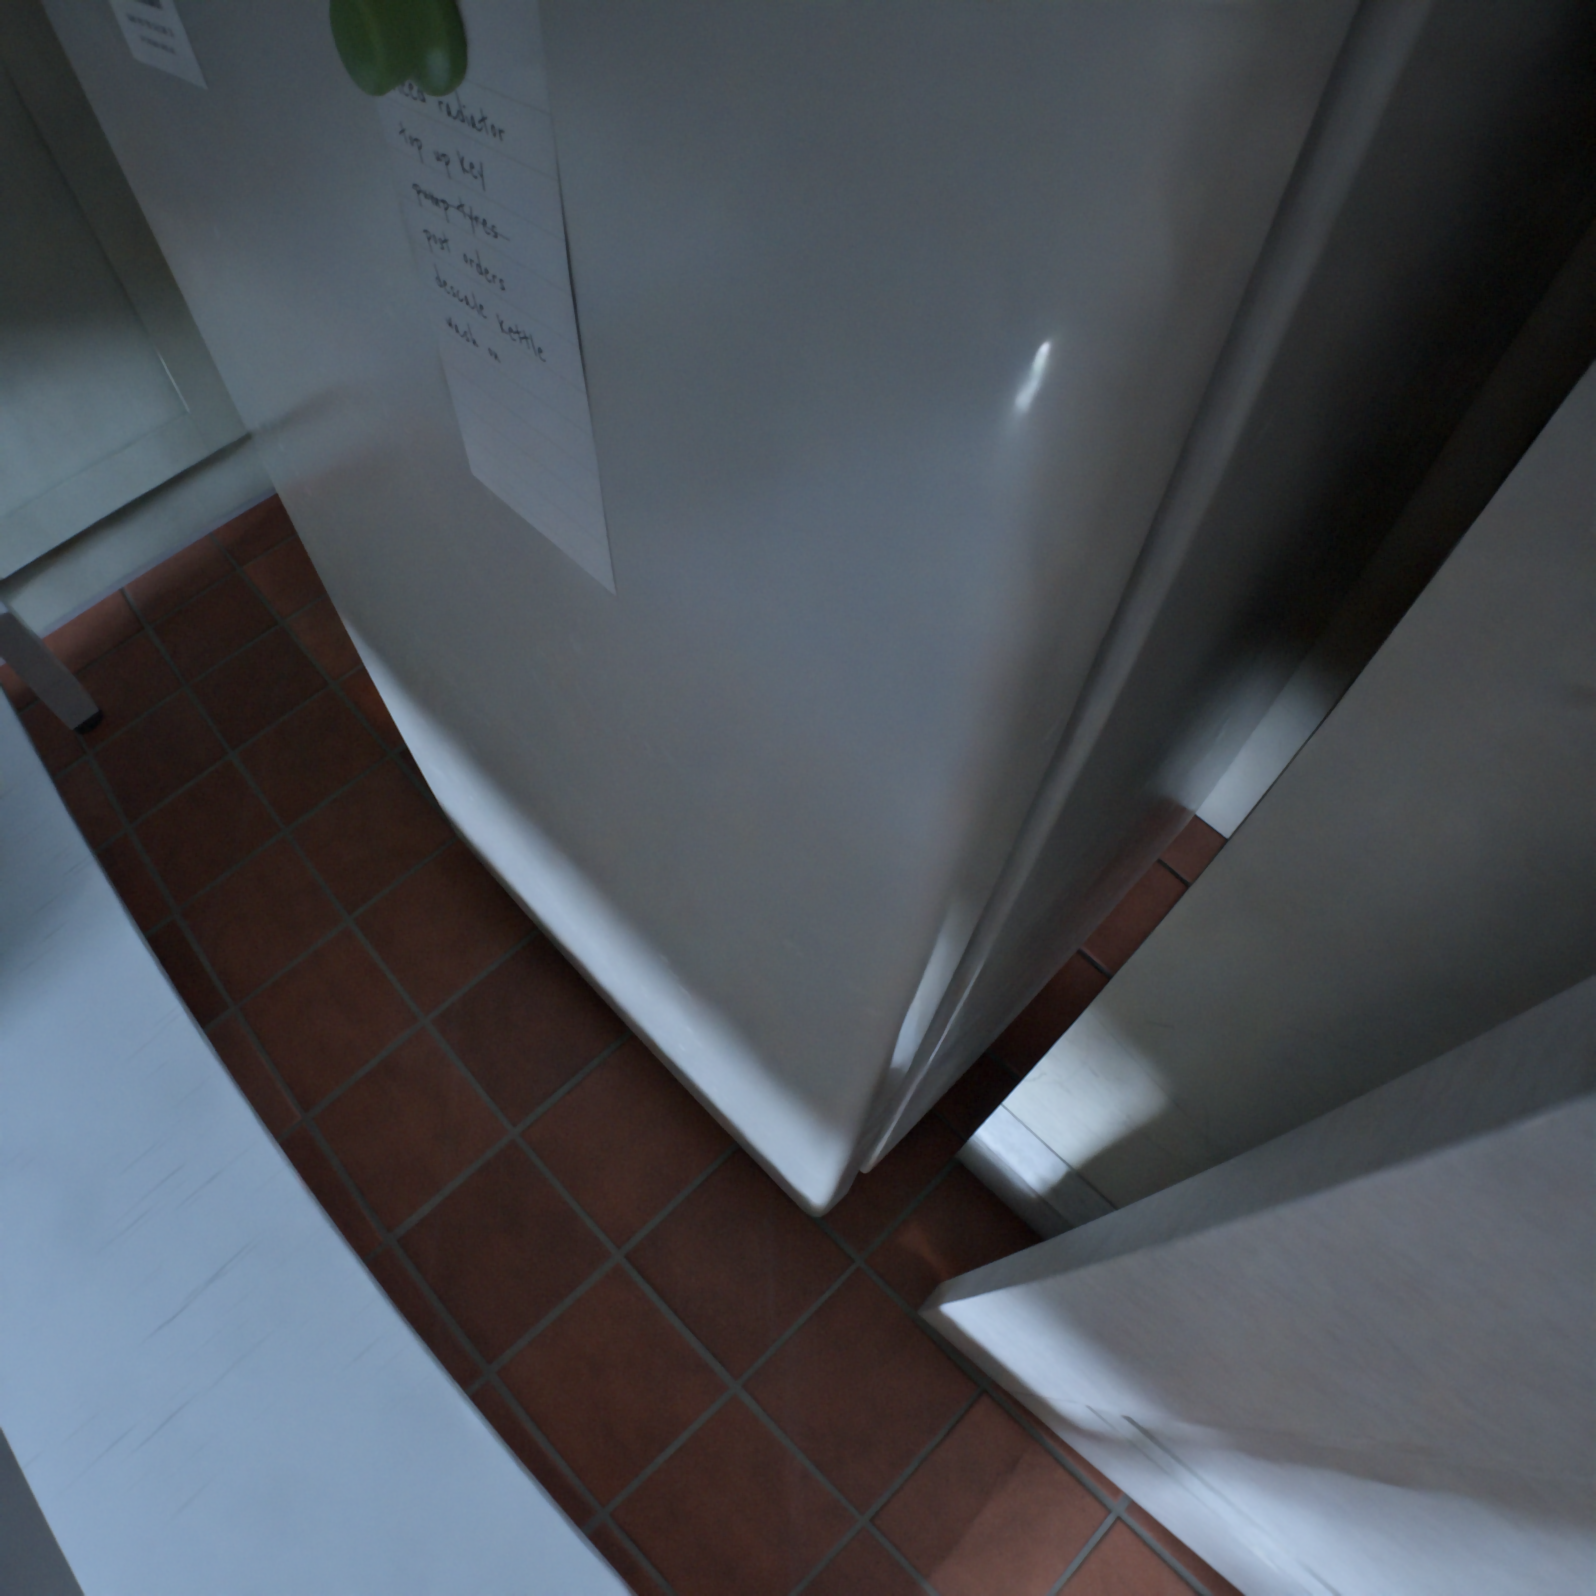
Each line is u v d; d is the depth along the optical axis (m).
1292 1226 0.222
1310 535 0.326
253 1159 0.633
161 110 0.296
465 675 0.470
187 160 0.309
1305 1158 0.228
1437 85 0.124
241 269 0.341
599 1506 0.712
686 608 0.233
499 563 0.320
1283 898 0.369
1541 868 0.267
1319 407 0.204
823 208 0.121
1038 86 0.088
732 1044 0.541
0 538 1.028
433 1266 0.810
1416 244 0.176
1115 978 0.506
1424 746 0.277
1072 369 0.112
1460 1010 0.327
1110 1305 0.375
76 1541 0.498
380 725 1.125
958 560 0.148
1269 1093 0.458
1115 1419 0.558
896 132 0.104
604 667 0.305
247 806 1.063
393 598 0.492
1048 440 0.122
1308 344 0.163
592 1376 0.766
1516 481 0.209
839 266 0.126
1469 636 0.244
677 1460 0.732
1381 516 0.516
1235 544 0.229
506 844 0.730
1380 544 0.702
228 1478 0.523
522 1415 0.748
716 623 0.226
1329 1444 0.326
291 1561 0.501
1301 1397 0.293
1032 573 0.144
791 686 0.217
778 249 0.132
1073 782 0.273
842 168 0.114
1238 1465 0.453
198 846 1.034
